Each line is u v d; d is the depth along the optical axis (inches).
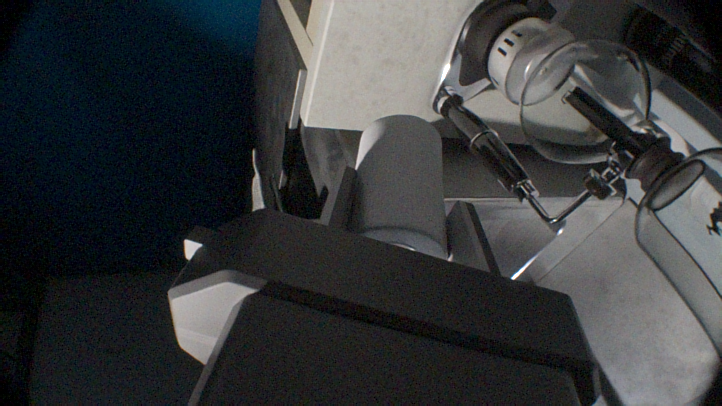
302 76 18.75
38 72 31.59
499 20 10.45
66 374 45.32
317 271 3.01
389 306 2.93
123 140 41.18
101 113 37.67
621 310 19.67
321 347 2.58
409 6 10.58
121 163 43.46
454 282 3.37
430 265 3.46
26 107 33.63
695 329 15.59
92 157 41.35
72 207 45.77
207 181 50.30
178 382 50.28
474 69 12.67
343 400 2.32
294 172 22.67
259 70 32.09
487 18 10.82
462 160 16.25
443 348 2.87
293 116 20.49
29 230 45.88
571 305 3.57
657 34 12.27
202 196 52.14
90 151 40.65
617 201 19.07
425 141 6.36
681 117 16.44
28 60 30.20
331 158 15.93
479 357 2.89
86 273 56.59
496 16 10.59
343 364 2.53
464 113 12.28
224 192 52.90
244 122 44.92
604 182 8.17
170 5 31.99
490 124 15.80
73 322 50.81
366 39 11.03
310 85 11.93
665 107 17.21
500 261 24.18
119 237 52.95
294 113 20.36
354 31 10.71
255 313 2.65
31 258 49.87
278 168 24.41
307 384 2.34
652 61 13.09
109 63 33.98
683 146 9.21
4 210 41.79
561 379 2.91
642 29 12.85
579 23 12.79
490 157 10.99
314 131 18.28
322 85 11.83
